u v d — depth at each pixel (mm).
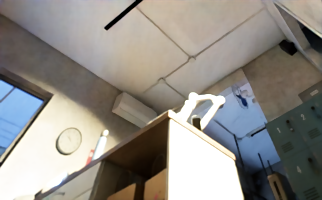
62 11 2484
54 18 2514
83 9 2505
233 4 2733
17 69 2171
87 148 2259
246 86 3555
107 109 2804
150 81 3218
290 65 2743
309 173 1580
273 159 4951
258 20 2910
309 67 2541
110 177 946
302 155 1692
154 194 761
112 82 3130
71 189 954
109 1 2497
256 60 3222
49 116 2142
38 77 2301
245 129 4186
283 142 1856
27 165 1756
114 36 2743
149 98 3400
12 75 2136
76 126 2310
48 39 2642
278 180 1681
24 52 2347
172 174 693
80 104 2519
